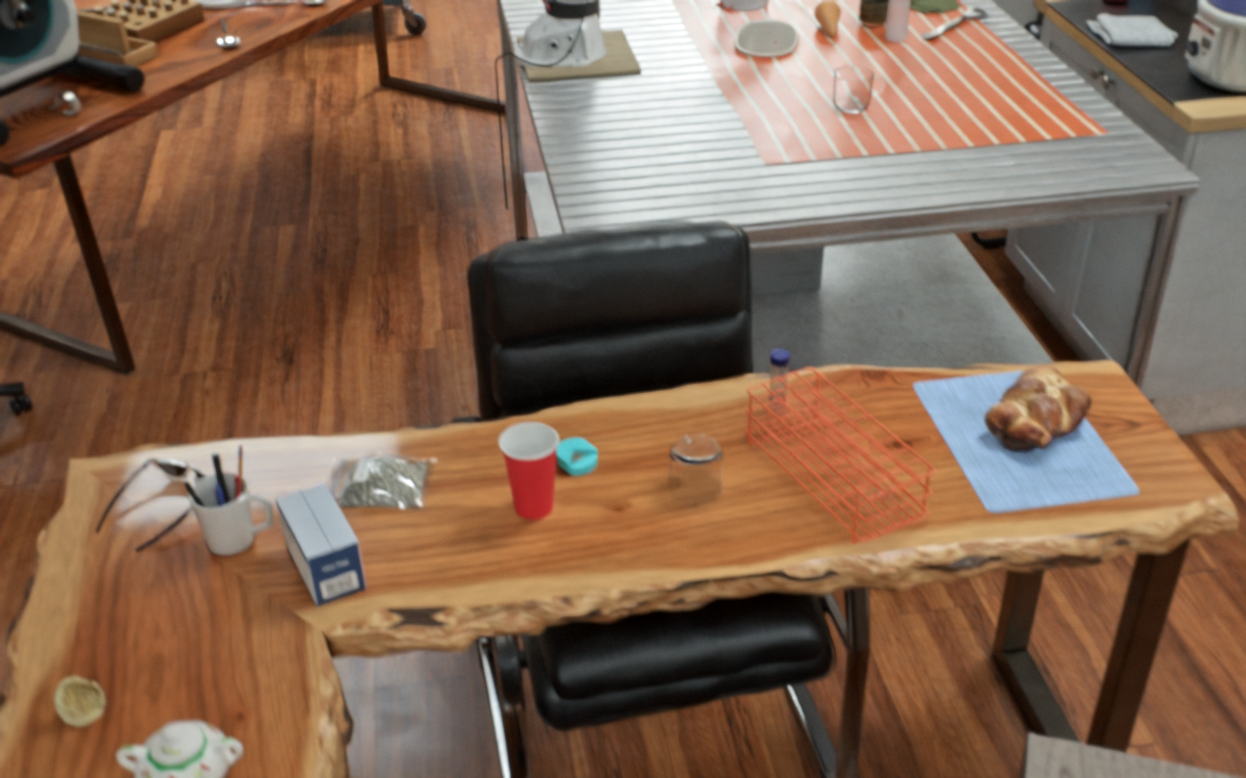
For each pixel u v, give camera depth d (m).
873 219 2.624
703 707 2.749
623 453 2.202
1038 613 2.961
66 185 3.427
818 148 2.849
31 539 3.191
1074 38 3.406
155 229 4.459
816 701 2.759
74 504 2.108
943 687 2.787
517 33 3.426
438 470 2.170
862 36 3.386
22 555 3.145
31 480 3.375
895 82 3.140
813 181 2.723
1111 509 2.076
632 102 3.067
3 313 3.957
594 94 3.099
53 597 1.937
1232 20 2.927
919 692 2.777
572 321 2.391
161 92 3.478
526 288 2.346
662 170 2.770
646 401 2.322
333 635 1.878
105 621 1.896
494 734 2.680
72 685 1.741
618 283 2.379
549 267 2.347
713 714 2.733
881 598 3.004
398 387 3.696
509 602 1.920
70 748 1.711
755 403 2.314
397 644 1.894
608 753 2.654
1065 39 3.485
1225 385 3.416
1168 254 2.821
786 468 2.138
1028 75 3.168
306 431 3.534
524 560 1.993
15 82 3.331
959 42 3.346
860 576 1.987
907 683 2.797
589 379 2.447
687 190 2.695
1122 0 3.513
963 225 2.689
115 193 4.678
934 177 2.733
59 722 1.746
